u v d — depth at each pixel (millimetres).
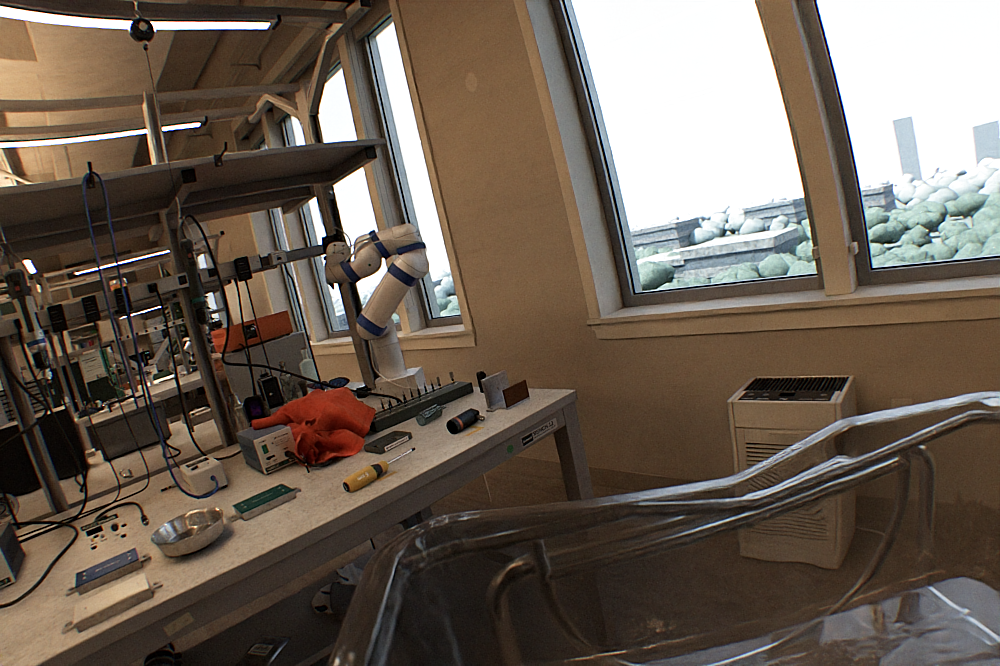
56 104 1233
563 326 2483
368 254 1518
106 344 4321
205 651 1344
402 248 1526
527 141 2319
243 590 775
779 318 1741
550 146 2240
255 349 2136
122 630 631
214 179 1409
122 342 4460
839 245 1567
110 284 4359
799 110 1525
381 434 1351
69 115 4177
